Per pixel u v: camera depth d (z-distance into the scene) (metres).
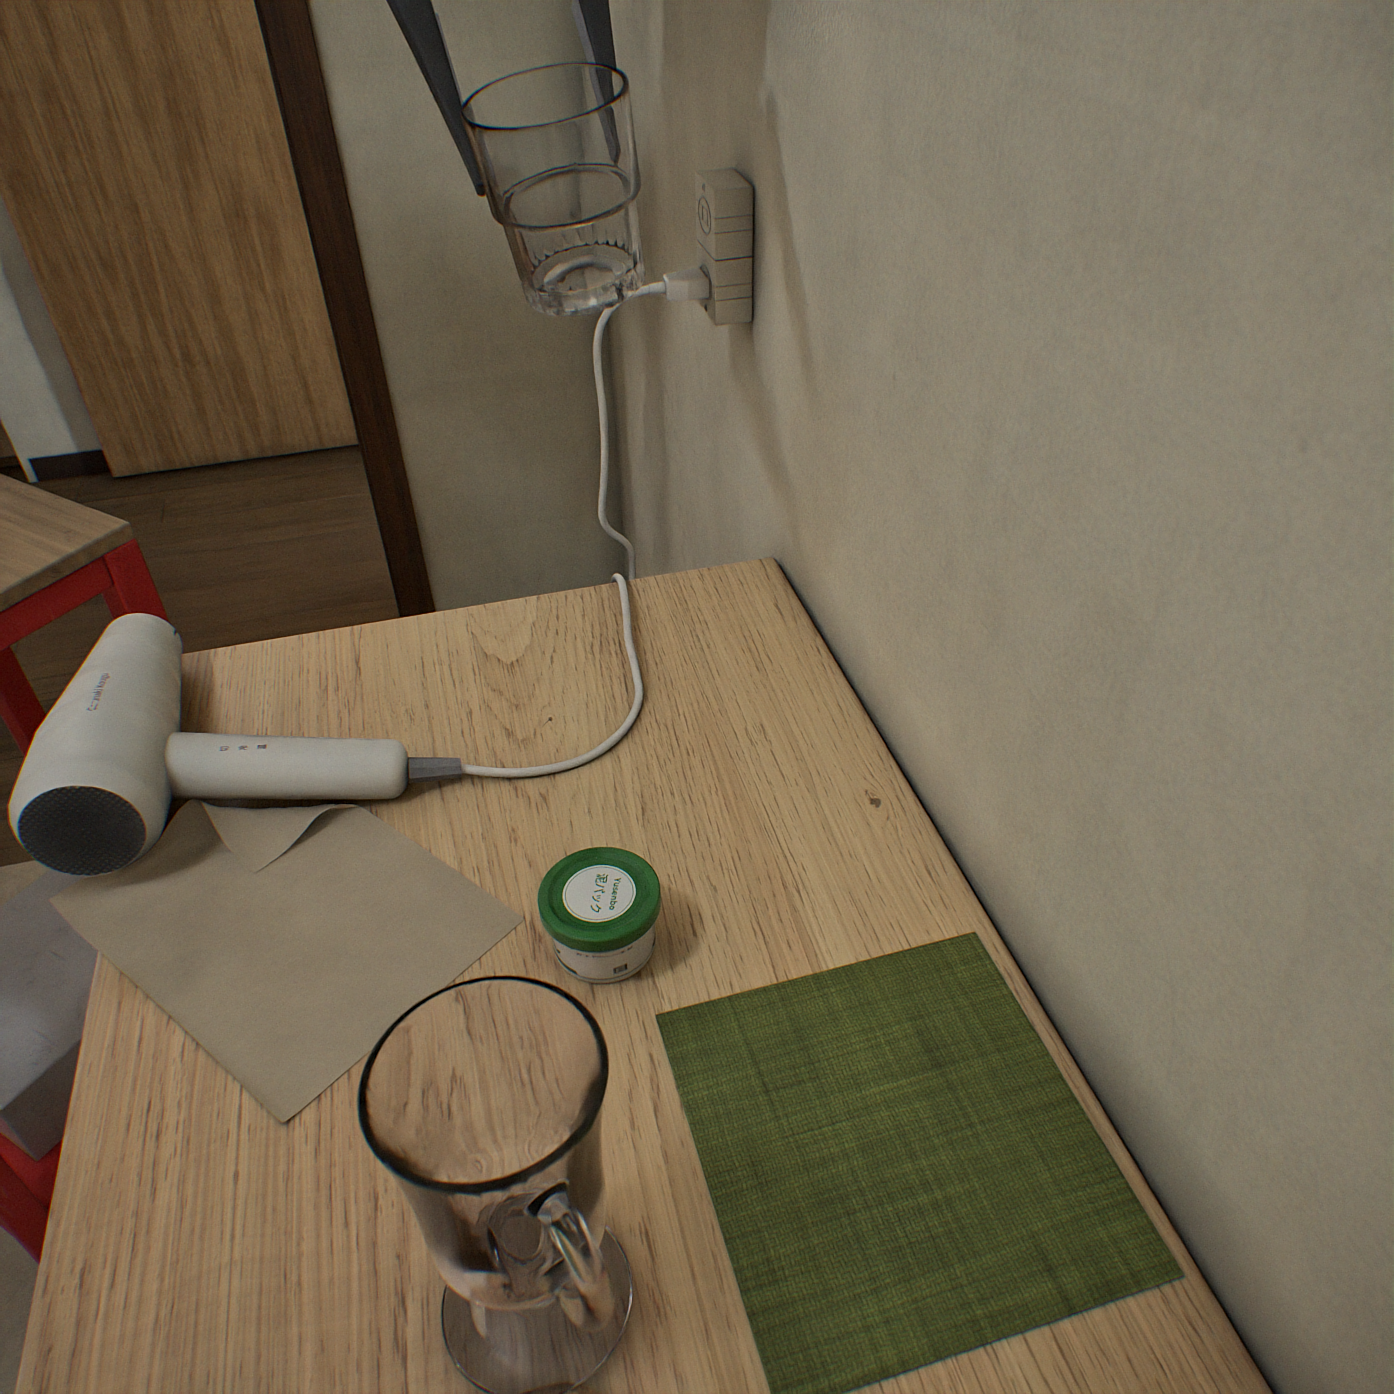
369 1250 0.449
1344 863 0.326
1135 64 0.352
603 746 0.672
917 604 0.602
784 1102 0.493
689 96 0.856
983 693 0.542
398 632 0.777
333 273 1.286
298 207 2.381
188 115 2.228
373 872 0.605
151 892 0.598
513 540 1.572
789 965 0.551
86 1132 0.492
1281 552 0.328
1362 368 0.288
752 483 0.882
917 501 0.577
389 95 1.196
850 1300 0.428
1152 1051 0.450
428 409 1.423
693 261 0.935
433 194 1.268
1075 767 0.469
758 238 0.754
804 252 0.673
